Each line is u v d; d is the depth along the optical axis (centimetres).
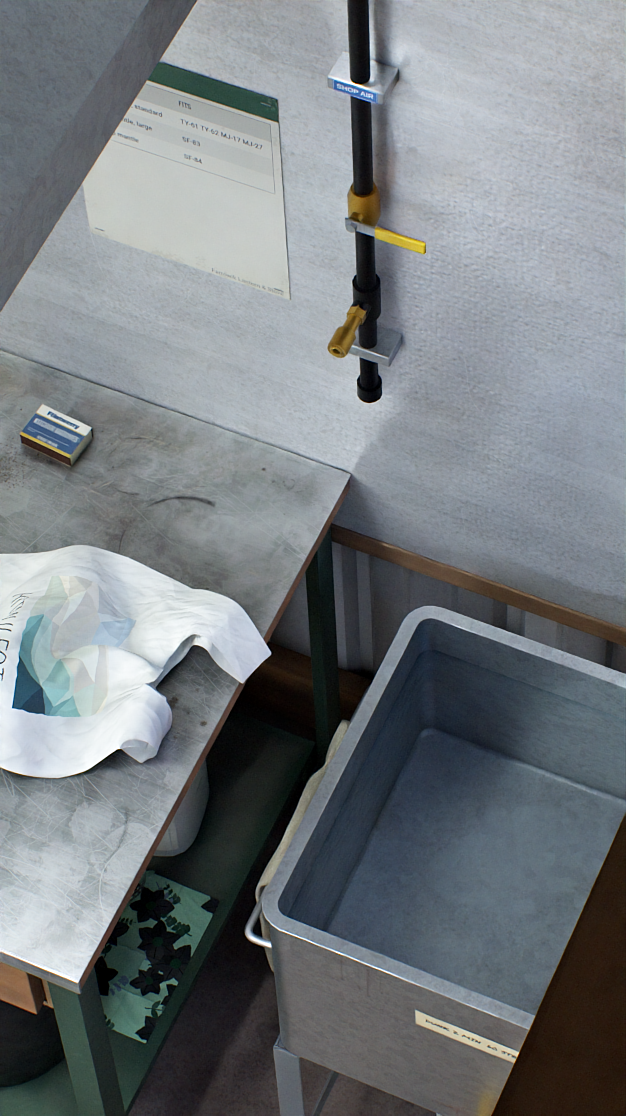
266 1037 428.4
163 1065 426.7
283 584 362.9
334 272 339.4
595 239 314.7
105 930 338.5
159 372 372.2
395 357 347.6
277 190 331.4
